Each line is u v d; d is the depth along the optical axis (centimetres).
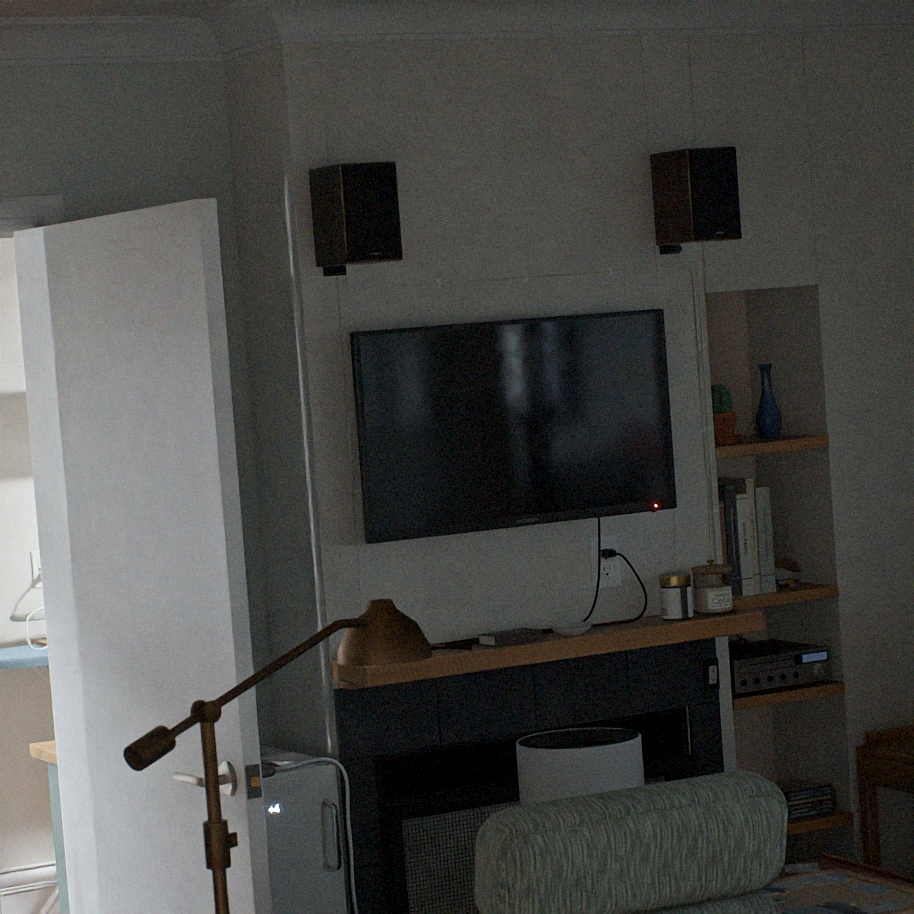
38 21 526.5
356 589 536.2
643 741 569.6
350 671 525.9
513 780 554.0
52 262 514.6
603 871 395.7
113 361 492.8
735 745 613.9
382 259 516.0
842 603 591.5
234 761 462.7
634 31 562.5
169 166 547.9
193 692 475.4
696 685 572.9
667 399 556.7
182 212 459.5
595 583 561.4
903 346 597.6
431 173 541.8
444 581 545.4
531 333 541.2
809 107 584.3
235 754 462.1
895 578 598.1
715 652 574.9
